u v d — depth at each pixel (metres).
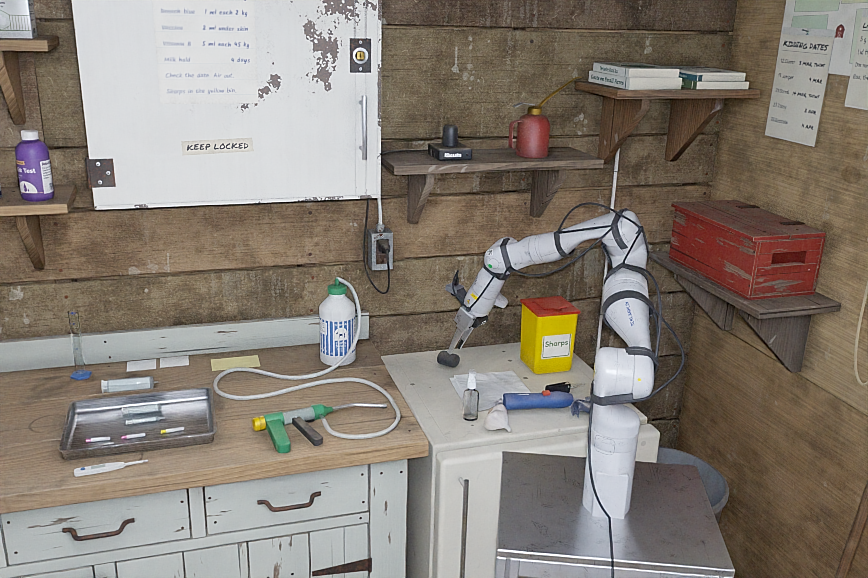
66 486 1.586
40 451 1.704
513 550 1.491
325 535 1.851
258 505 1.775
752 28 2.290
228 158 1.788
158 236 2.078
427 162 2.040
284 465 1.706
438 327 2.395
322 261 2.226
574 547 1.504
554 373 2.249
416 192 2.139
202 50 1.702
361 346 2.261
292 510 1.804
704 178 2.498
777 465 2.321
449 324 2.402
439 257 2.434
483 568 1.942
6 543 1.636
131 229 2.053
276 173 1.829
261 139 1.796
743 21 2.323
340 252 2.233
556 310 2.195
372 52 1.805
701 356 2.631
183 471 1.647
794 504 2.266
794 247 2.031
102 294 2.085
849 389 2.045
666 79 2.093
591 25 2.234
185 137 1.748
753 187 2.334
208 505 1.740
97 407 1.867
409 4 2.074
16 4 1.701
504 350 2.387
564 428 1.961
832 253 2.067
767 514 2.378
